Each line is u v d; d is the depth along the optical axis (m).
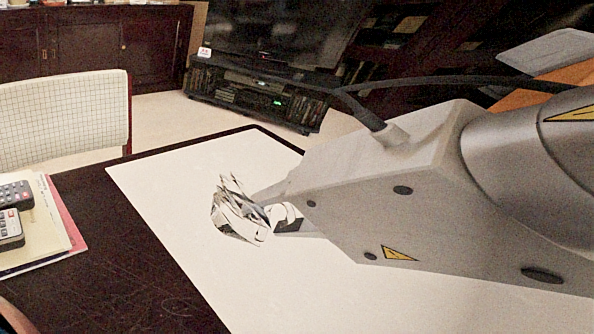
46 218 0.408
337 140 0.194
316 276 0.340
